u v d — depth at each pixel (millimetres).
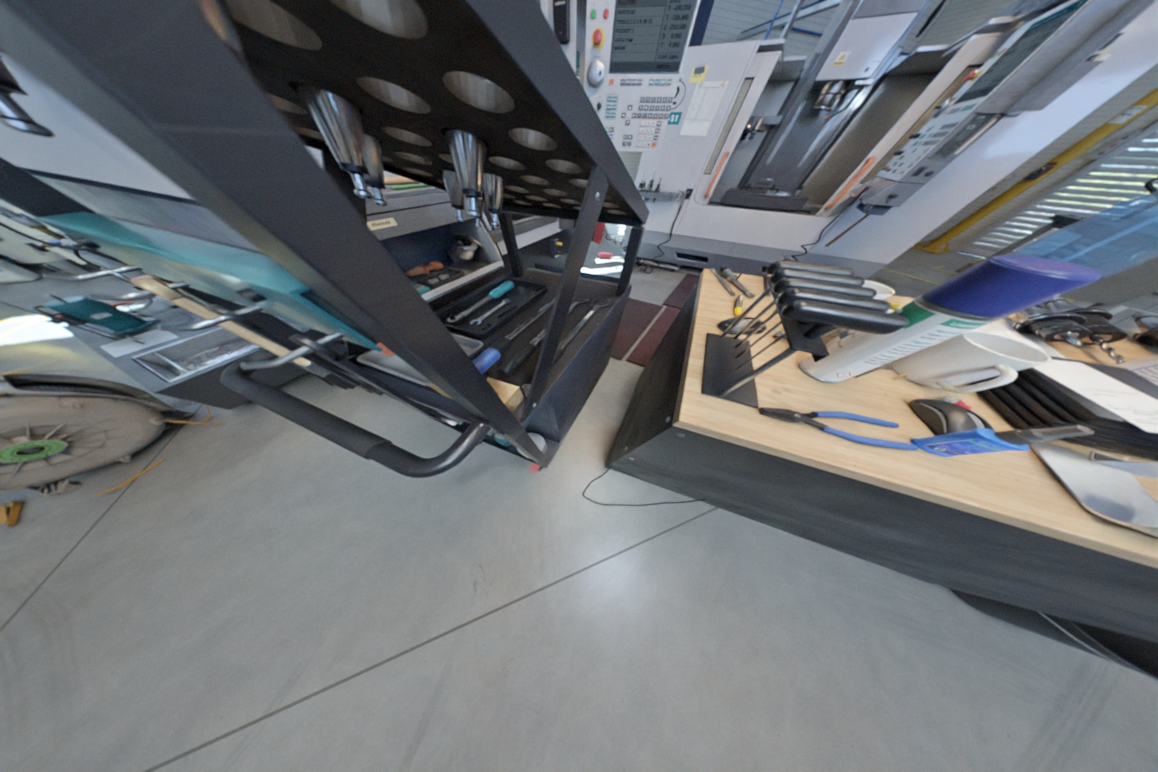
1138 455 279
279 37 135
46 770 512
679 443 391
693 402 330
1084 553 251
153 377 970
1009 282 202
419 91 165
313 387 1315
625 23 904
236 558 776
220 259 131
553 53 128
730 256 2222
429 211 710
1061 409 282
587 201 239
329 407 1220
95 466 917
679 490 837
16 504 863
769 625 694
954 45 1287
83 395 845
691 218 2121
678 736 559
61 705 570
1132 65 1006
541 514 889
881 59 1451
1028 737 569
